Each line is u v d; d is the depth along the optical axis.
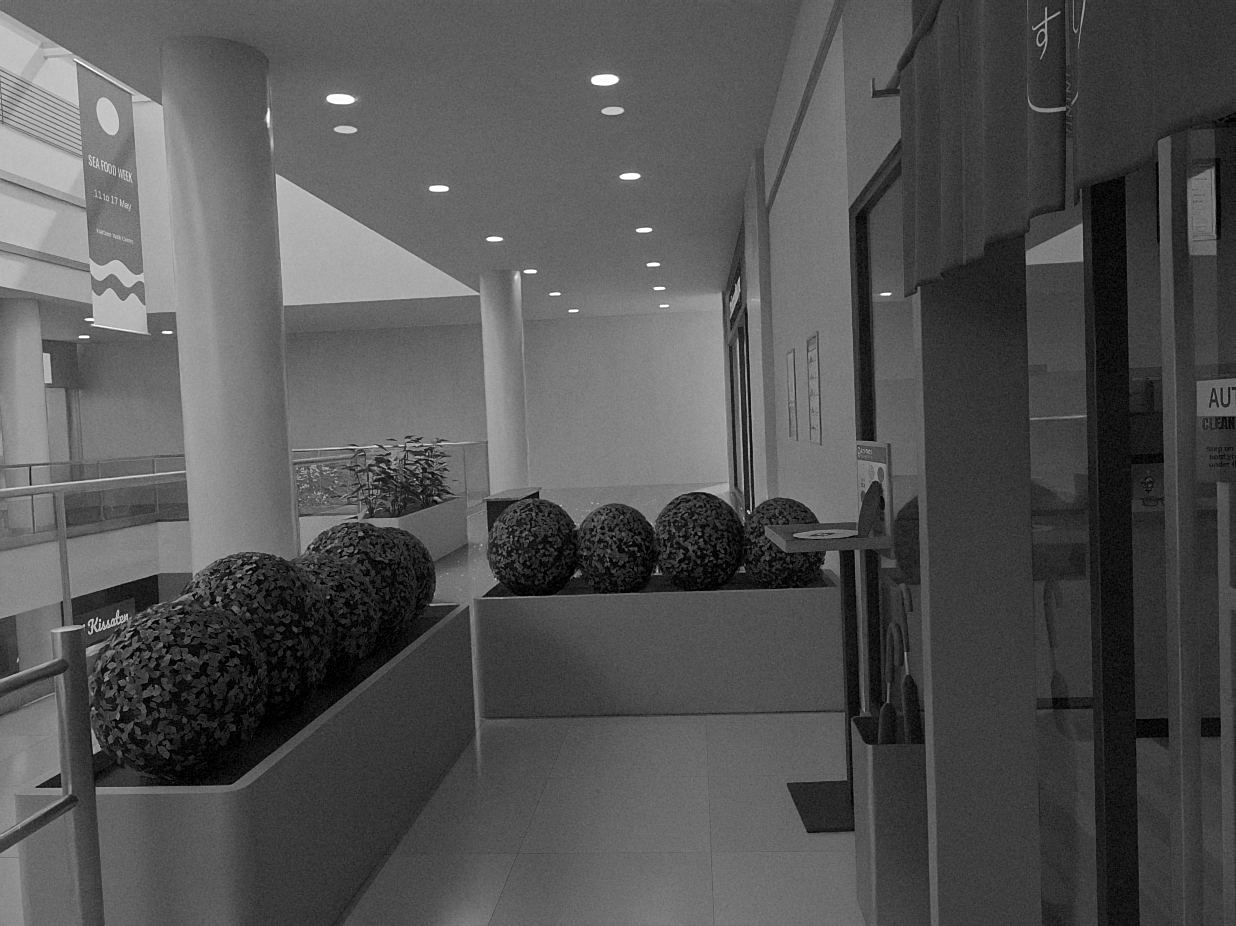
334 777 2.521
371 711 2.819
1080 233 3.880
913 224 1.691
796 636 4.075
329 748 2.495
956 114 1.390
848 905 2.463
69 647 1.859
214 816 2.016
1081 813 2.955
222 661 2.189
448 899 2.587
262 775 2.114
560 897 2.571
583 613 4.141
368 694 2.800
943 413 1.814
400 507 9.161
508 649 4.175
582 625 4.144
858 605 4.096
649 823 3.020
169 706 2.105
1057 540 3.929
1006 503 1.813
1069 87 3.848
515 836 2.967
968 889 1.854
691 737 3.822
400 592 3.374
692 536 4.165
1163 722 3.585
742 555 4.282
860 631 4.071
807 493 5.823
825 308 4.730
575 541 4.324
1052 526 3.928
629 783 3.363
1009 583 1.820
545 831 2.994
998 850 1.846
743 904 2.491
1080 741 3.585
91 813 1.891
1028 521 1.811
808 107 5.062
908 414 3.968
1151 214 3.855
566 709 4.168
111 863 2.039
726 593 4.089
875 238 3.944
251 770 2.137
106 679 2.110
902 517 3.967
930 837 1.900
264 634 2.497
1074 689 3.953
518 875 2.708
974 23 1.314
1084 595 3.932
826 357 4.765
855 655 3.038
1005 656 1.827
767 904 2.486
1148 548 3.501
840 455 4.434
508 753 3.728
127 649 2.129
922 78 1.566
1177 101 0.743
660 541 4.254
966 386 1.808
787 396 6.818
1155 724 3.588
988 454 1.811
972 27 1.323
